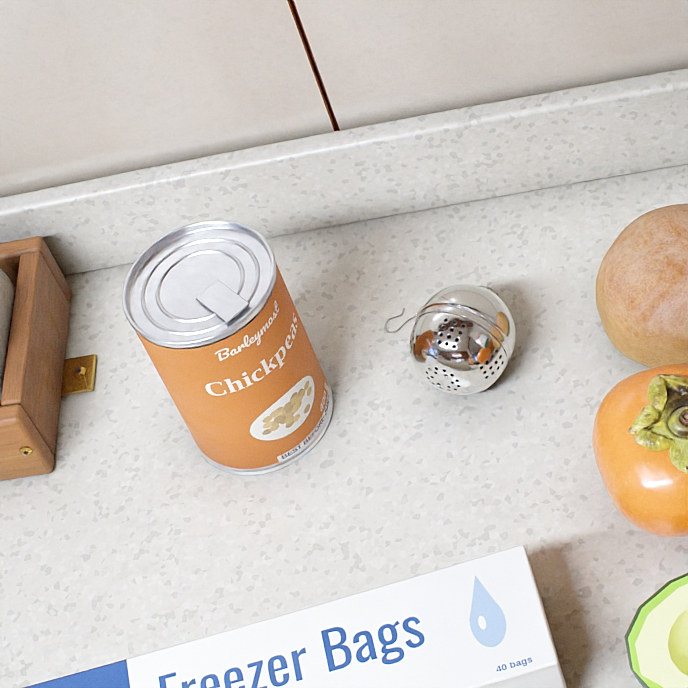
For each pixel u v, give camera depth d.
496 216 0.953
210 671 0.765
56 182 0.967
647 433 0.767
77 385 0.948
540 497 0.837
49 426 0.922
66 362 0.960
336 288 0.949
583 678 0.773
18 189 0.971
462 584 0.762
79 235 0.977
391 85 0.916
